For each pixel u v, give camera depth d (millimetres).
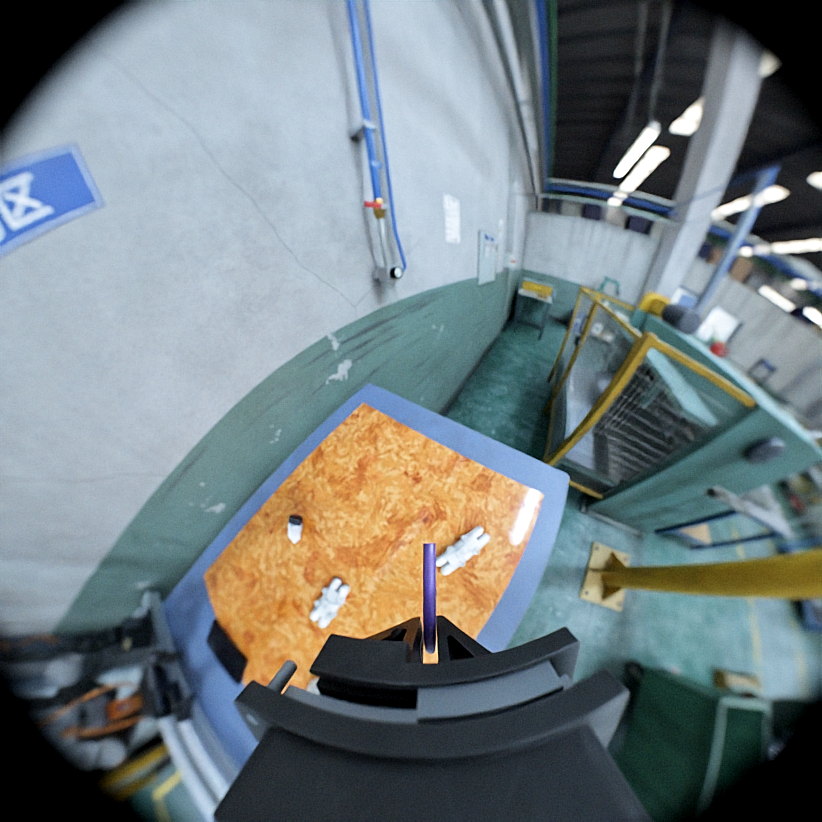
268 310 308
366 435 484
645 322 726
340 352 567
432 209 532
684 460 261
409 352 909
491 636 141
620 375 409
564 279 2779
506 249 1611
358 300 528
